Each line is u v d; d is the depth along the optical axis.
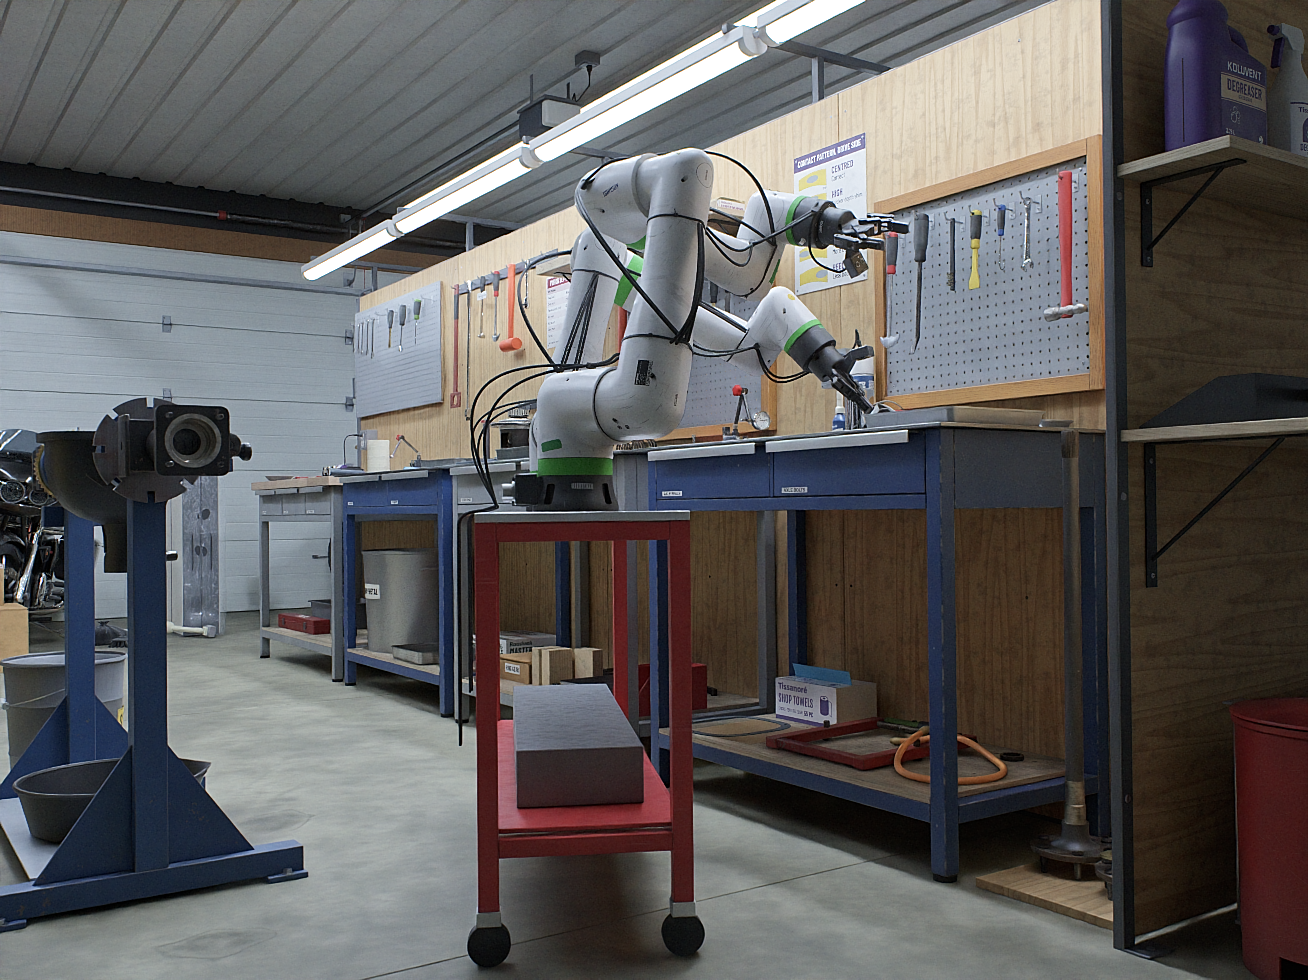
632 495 3.327
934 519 2.382
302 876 2.442
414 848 2.651
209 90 7.069
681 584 1.994
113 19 6.030
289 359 9.376
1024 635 2.862
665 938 1.989
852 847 2.622
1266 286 2.265
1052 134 2.790
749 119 7.689
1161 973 1.898
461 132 7.847
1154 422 1.980
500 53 6.538
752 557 3.715
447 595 4.346
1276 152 1.918
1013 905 2.230
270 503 6.058
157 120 7.544
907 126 3.169
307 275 6.338
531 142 4.251
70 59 6.522
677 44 6.403
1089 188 2.667
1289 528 2.299
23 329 8.348
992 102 2.935
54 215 8.511
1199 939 2.045
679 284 2.059
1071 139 2.747
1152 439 1.957
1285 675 2.284
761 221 2.521
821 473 2.656
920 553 3.137
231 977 1.923
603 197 2.190
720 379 3.813
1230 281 2.198
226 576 9.092
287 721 4.293
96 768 2.776
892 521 3.220
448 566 4.350
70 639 2.949
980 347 2.939
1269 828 1.841
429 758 3.620
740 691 3.768
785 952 2.006
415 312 5.713
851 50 6.557
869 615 3.293
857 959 1.971
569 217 4.640
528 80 6.914
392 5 5.913
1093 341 2.660
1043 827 2.769
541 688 2.837
